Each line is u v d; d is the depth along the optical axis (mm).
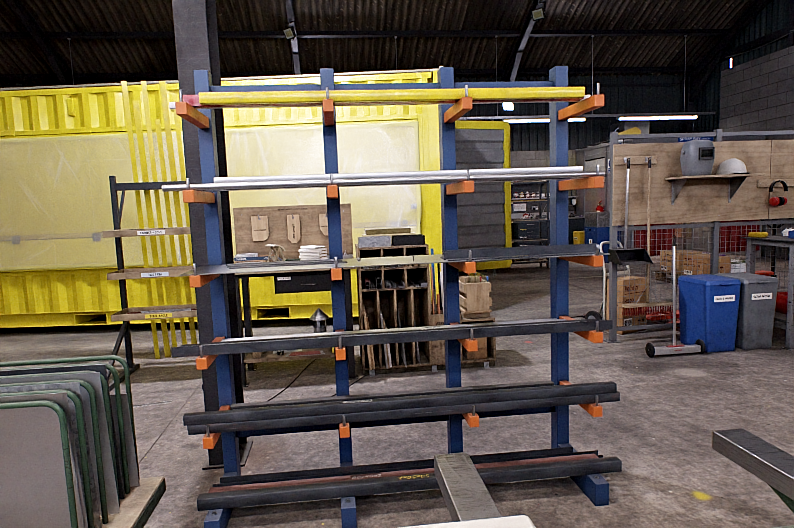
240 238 4437
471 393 2292
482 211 8469
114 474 2233
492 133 8370
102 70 11395
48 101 5861
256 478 2392
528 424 3183
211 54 2803
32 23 9749
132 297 6049
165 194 4671
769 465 873
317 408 2211
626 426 3104
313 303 6037
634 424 3127
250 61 11495
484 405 2288
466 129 8208
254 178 2142
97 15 9984
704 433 2974
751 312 4478
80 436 2024
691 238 12898
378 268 4123
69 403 2033
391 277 4595
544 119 11322
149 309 4485
